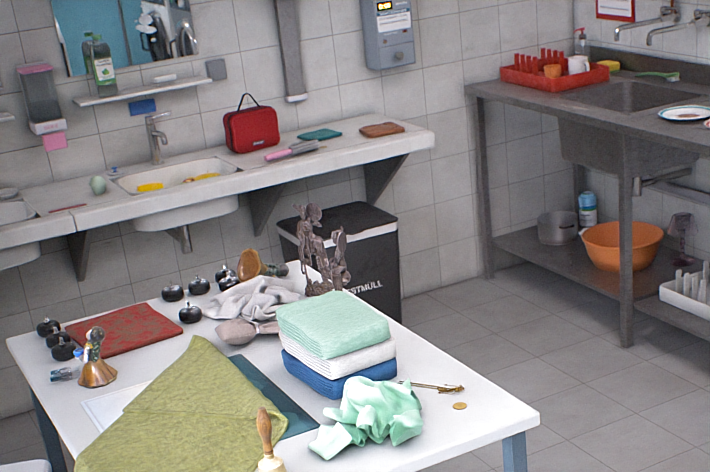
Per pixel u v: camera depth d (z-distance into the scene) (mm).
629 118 3976
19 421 4242
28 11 3846
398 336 2512
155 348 2579
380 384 2105
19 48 3871
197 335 2570
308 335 2222
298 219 4451
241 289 2771
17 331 4195
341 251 2488
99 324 2708
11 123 3939
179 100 4212
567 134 4392
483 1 4721
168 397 2313
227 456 2069
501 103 4935
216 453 2083
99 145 4118
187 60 4177
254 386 2316
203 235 4440
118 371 2480
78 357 2417
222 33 4209
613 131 4129
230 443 2114
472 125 4898
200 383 2358
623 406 3904
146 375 2446
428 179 4877
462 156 4925
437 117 4796
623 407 3898
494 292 4984
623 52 4718
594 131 4231
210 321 2698
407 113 4717
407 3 4415
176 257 4414
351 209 4507
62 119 3915
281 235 4450
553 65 4590
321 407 2227
